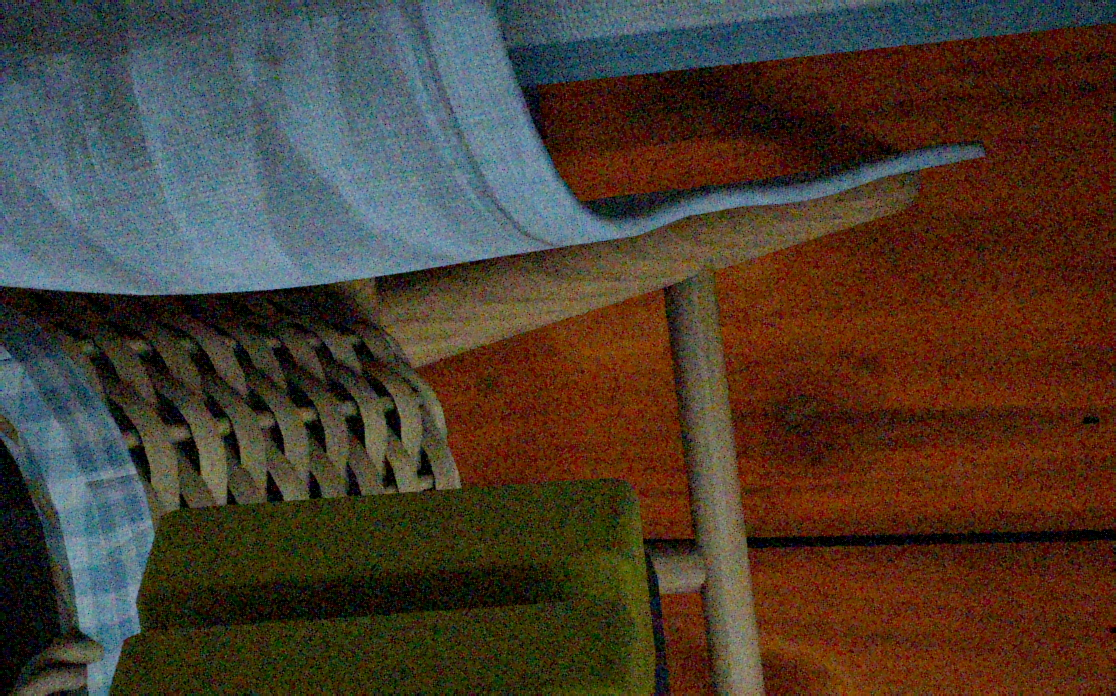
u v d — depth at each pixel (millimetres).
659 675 155
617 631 133
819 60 1323
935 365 1311
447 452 905
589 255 1096
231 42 412
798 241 1228
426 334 1013
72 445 729
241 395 819
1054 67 1269
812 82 1325
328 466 843
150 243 445
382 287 1006
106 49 426
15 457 736
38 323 772
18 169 443
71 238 450
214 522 145
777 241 1208
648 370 1381
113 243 448
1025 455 1294
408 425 891
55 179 441
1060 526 1290
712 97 1350
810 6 382
